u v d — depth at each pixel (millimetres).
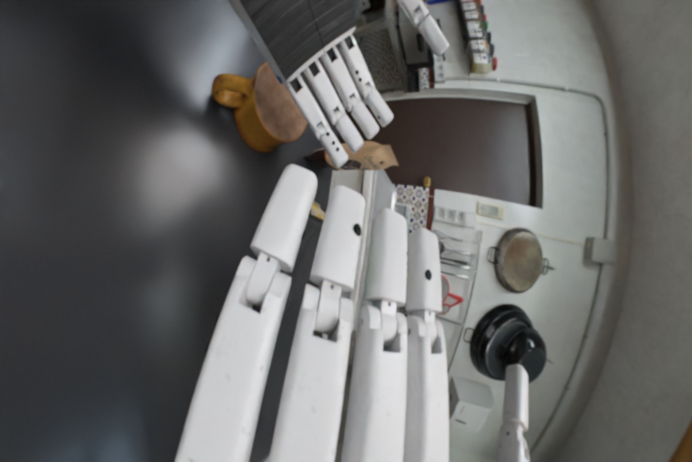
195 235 134
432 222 952
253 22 51
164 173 95
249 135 165
